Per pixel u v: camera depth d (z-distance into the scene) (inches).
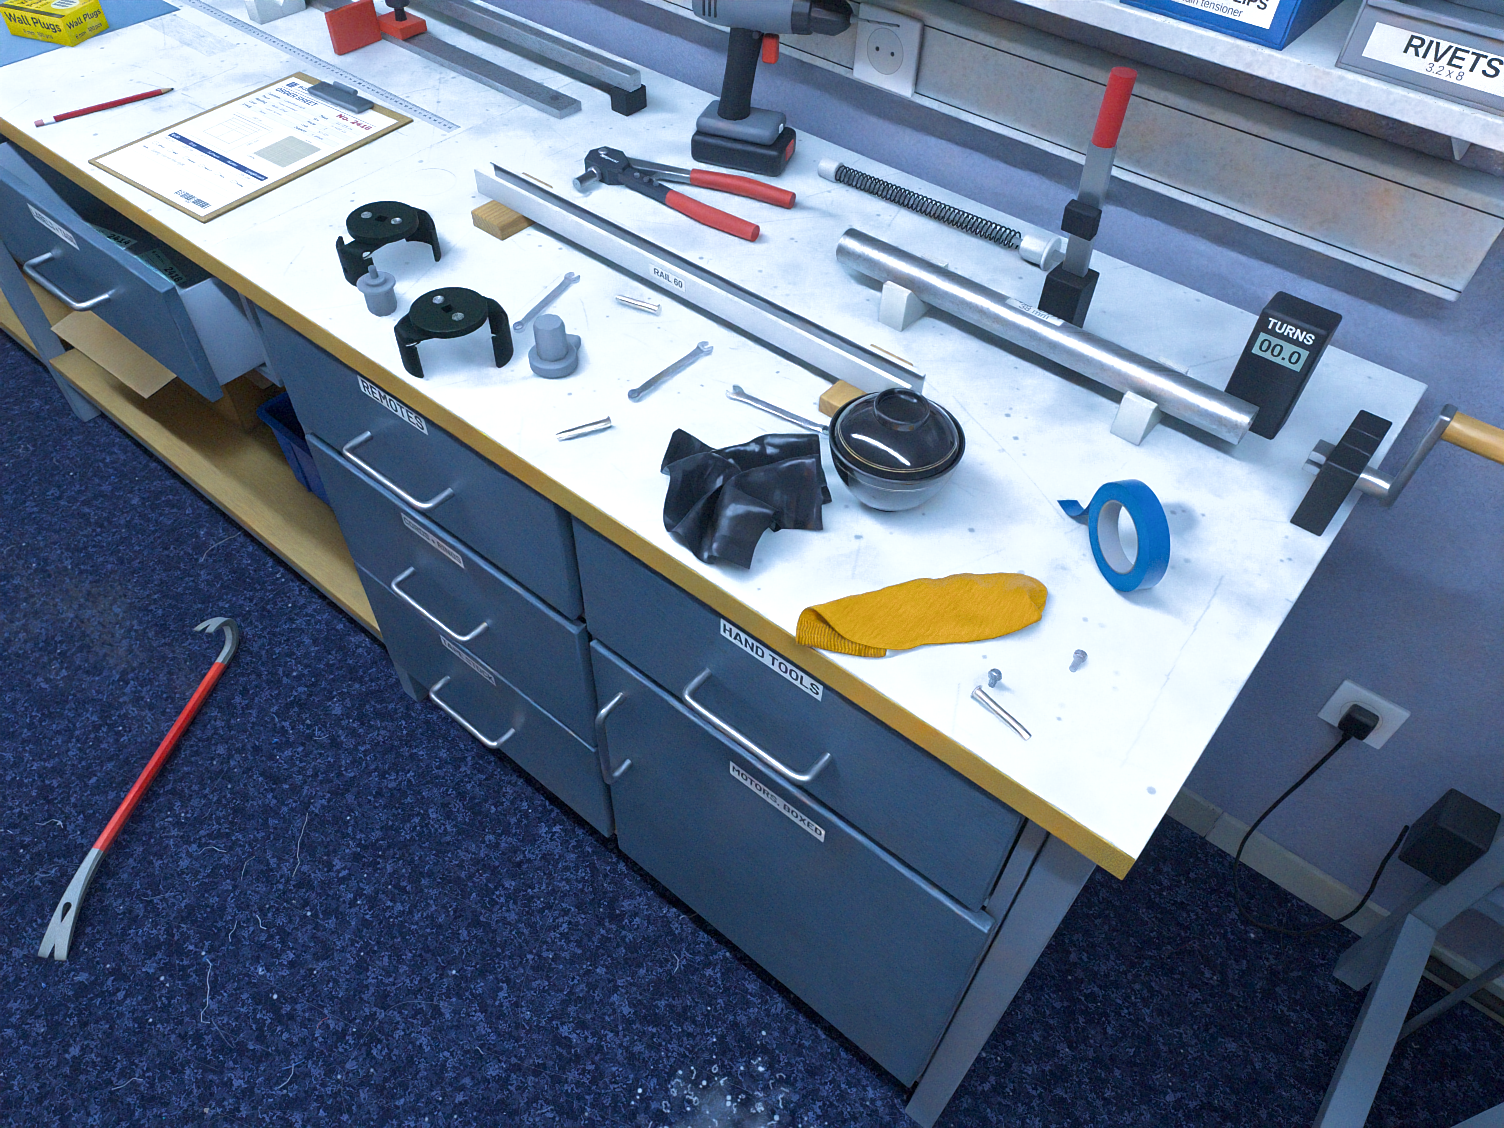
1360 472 33.95
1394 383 41.82
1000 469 37.92
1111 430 39.28
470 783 68.62
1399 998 51.95
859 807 36.95
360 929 62.05
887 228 48.49
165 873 64.03
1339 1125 48.06
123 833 65.68
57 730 70.45
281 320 45.37
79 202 60.30
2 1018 58.24
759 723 38.19
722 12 46.51
